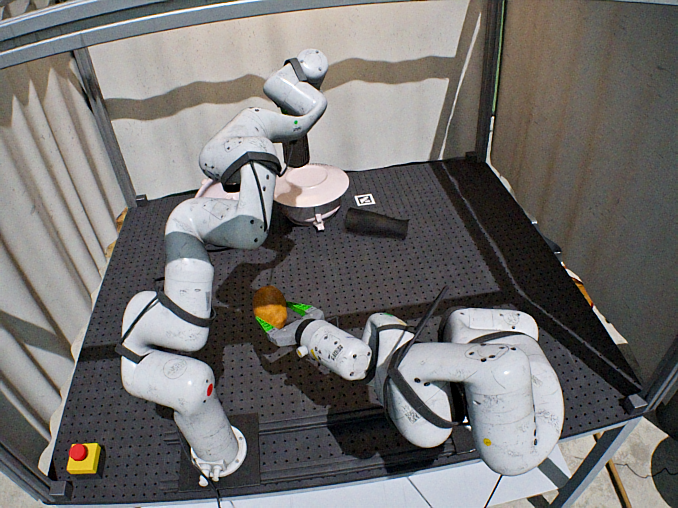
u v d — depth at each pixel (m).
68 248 1.341
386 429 1.047
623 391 1.049
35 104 1.181
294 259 1.526
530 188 1.573
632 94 0.984
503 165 1.792
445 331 0.829
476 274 1.411
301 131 0.945
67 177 1.351
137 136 1.711
